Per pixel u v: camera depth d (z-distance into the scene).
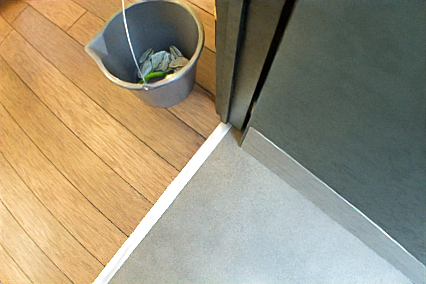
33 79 0.916
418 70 0.181
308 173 0.608
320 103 0.337
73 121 0.882
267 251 0.805
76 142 0.867
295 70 0.314
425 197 0.320
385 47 0.190
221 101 0.752
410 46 0.169
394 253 0.646
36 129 0.874
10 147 0.858
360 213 0.580
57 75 0.919
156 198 0.835
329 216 0.829
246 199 0.838
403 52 0.179
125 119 0.885
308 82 0.316
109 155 0.860
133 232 0.810
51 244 0.793
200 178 0.849
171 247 0.804
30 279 0.762
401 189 0.356
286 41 0.278
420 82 0.189
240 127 0.844
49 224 0.807
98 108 0.893
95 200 0.829
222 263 0.796
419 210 0.361
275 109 0.448
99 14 0.977
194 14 0.684
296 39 0.264
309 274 0.790
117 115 0.888
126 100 0.899
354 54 0.224
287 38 0.272
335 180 0.527
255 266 0.795
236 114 0.763
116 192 0.836
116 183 0.841
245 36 0.403
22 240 0.790
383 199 0.432
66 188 0.834
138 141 0.871
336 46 0.232
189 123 0.885
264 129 0.568
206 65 0.929
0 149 0.856
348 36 0.211
